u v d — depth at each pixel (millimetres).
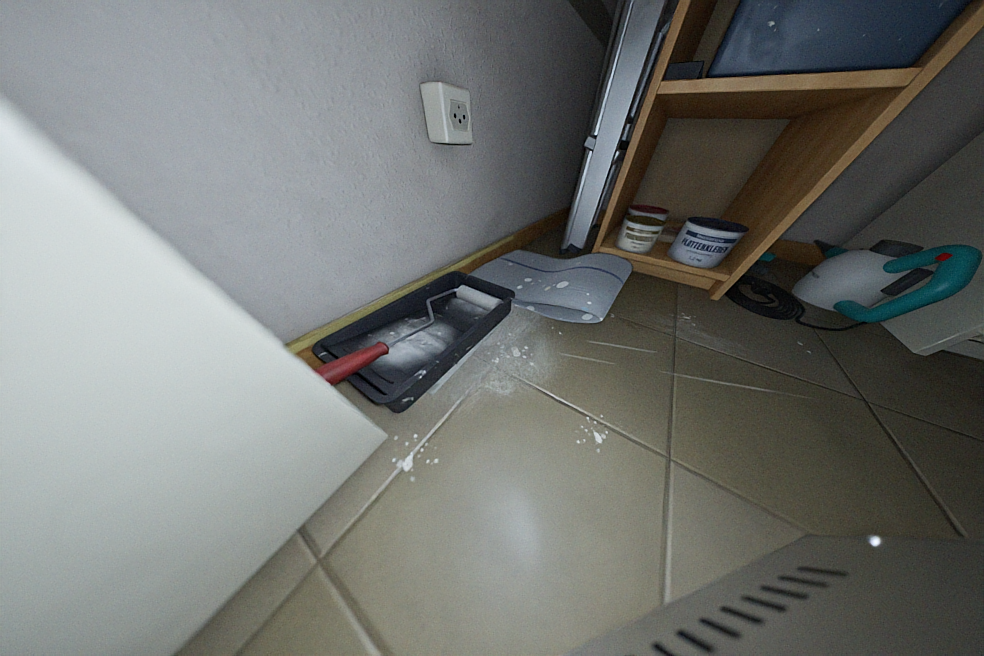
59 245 63
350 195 263
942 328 370
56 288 65
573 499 209
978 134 458
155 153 155
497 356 343
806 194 347
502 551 181
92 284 69
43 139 126
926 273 367
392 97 257
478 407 277
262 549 159
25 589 80
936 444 265
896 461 248
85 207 64
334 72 210
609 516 201
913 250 404
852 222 605
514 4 338
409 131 288
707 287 533
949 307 374
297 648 143
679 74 347
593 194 473
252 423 122
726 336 403
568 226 599
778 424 276
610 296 377
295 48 186
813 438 264
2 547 73
